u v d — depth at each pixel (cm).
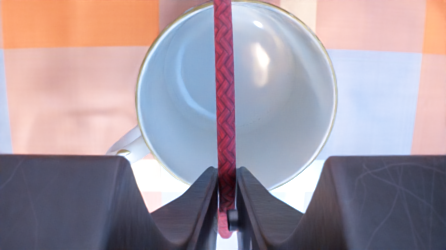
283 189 23.8
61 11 20.7
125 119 22.3
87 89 21.8
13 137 22.3
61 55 21.3
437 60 22.2
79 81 21.7
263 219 8.9
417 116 23.0
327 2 21.2
